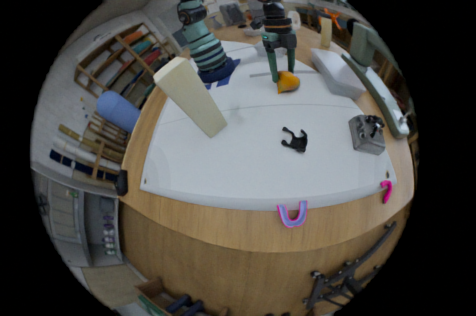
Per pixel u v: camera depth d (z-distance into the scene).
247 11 1.518
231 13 0.792
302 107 0.252
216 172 0.276
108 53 0.962
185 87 0.171
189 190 0.284
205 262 0.685
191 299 0.494
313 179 0.190
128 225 1.153
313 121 0.229
